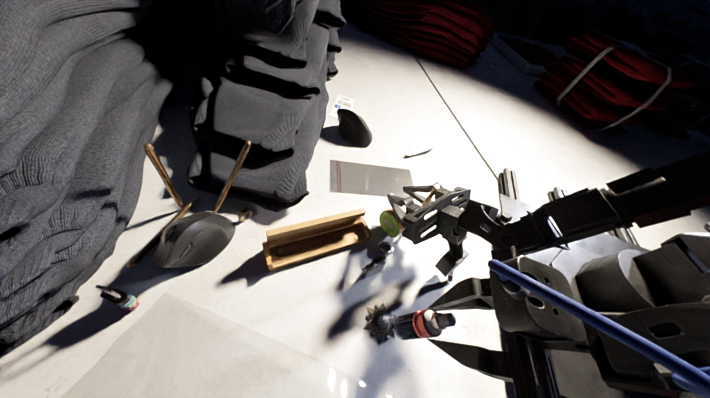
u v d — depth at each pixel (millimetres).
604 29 3352
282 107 519
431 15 1034
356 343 357
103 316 310
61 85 295
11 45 224
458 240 390
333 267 416
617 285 419
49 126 279
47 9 267
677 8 5697
